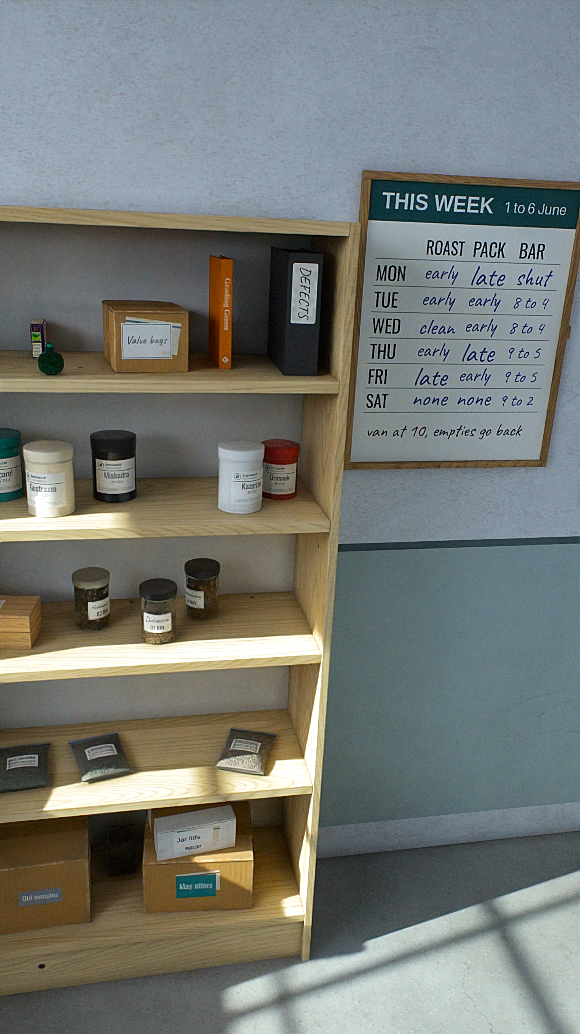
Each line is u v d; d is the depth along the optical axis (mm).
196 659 1809
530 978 2157
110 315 1628
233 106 1750
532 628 2371
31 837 2055
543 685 2451
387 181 1854
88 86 1687
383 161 1847
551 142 1904
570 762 2577
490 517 2218
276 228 1519
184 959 2118
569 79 1863
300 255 1601
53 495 1680
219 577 2106
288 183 1825
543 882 2472
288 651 1860
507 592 2312
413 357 2009
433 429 2085
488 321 2013
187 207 1802
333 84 1773
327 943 2230
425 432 2084
